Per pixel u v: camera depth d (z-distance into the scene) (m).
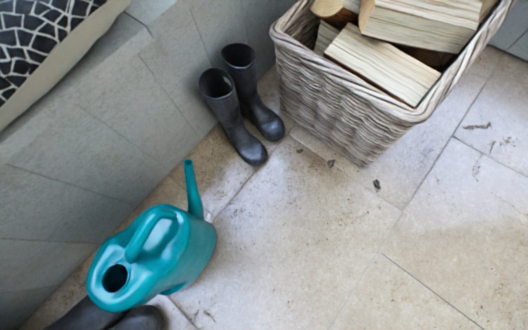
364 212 0.738
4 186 0.439
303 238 0.724
